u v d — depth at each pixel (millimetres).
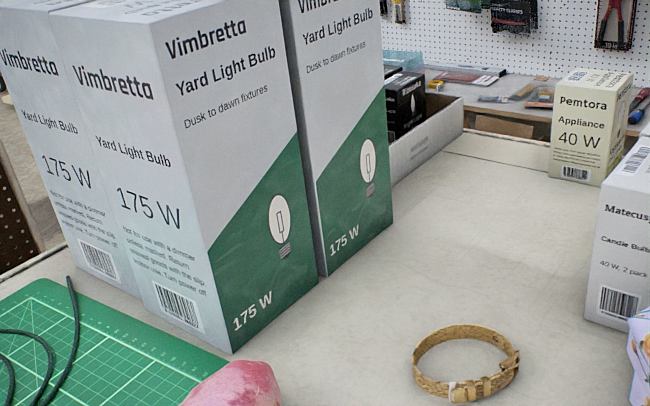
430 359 389
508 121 2235
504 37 2557
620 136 556
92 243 482
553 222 513
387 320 426
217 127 351
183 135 333
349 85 438
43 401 384
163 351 418
